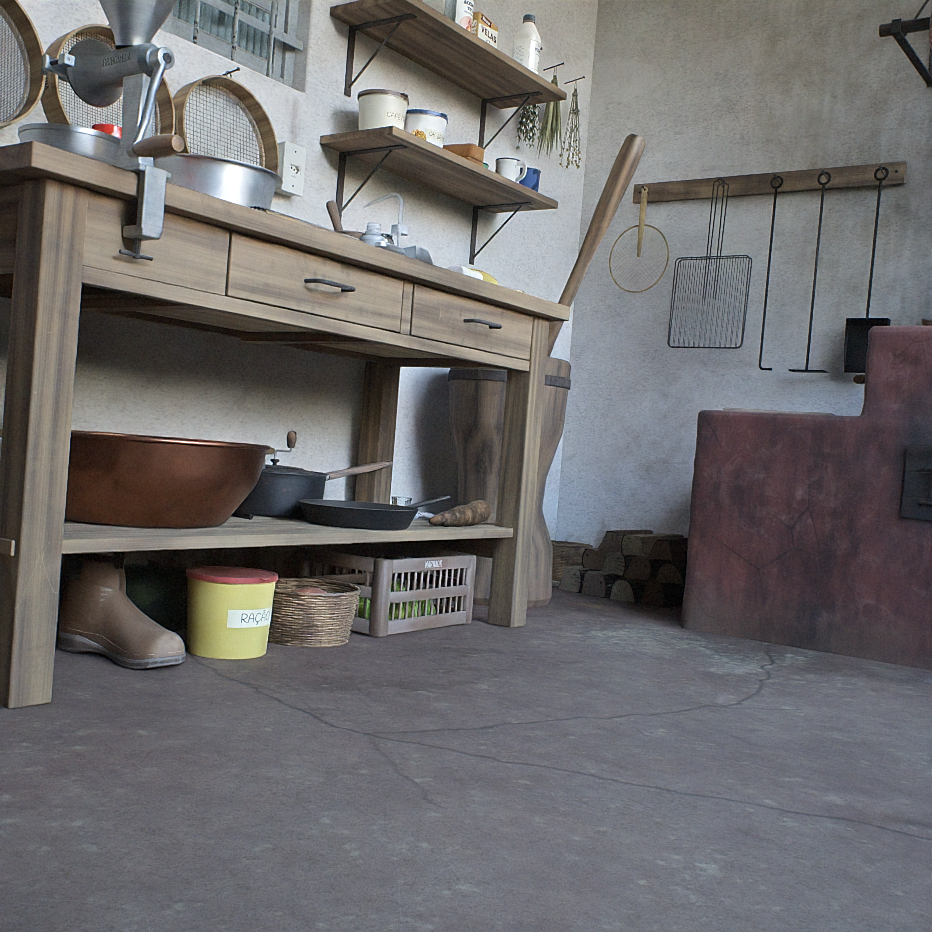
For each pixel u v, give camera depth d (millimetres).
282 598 2176
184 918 934
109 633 1927
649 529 3707
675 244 3686
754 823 1308
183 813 1189
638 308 3759
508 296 2472
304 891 1010
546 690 1963
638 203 3761
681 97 3692
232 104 2542
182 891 989
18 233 1576
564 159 3776
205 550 2574
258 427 2685
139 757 1377
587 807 1319
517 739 1609
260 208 1963
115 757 1370
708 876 1126
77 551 1642
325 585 2389
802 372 3393
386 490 2937
